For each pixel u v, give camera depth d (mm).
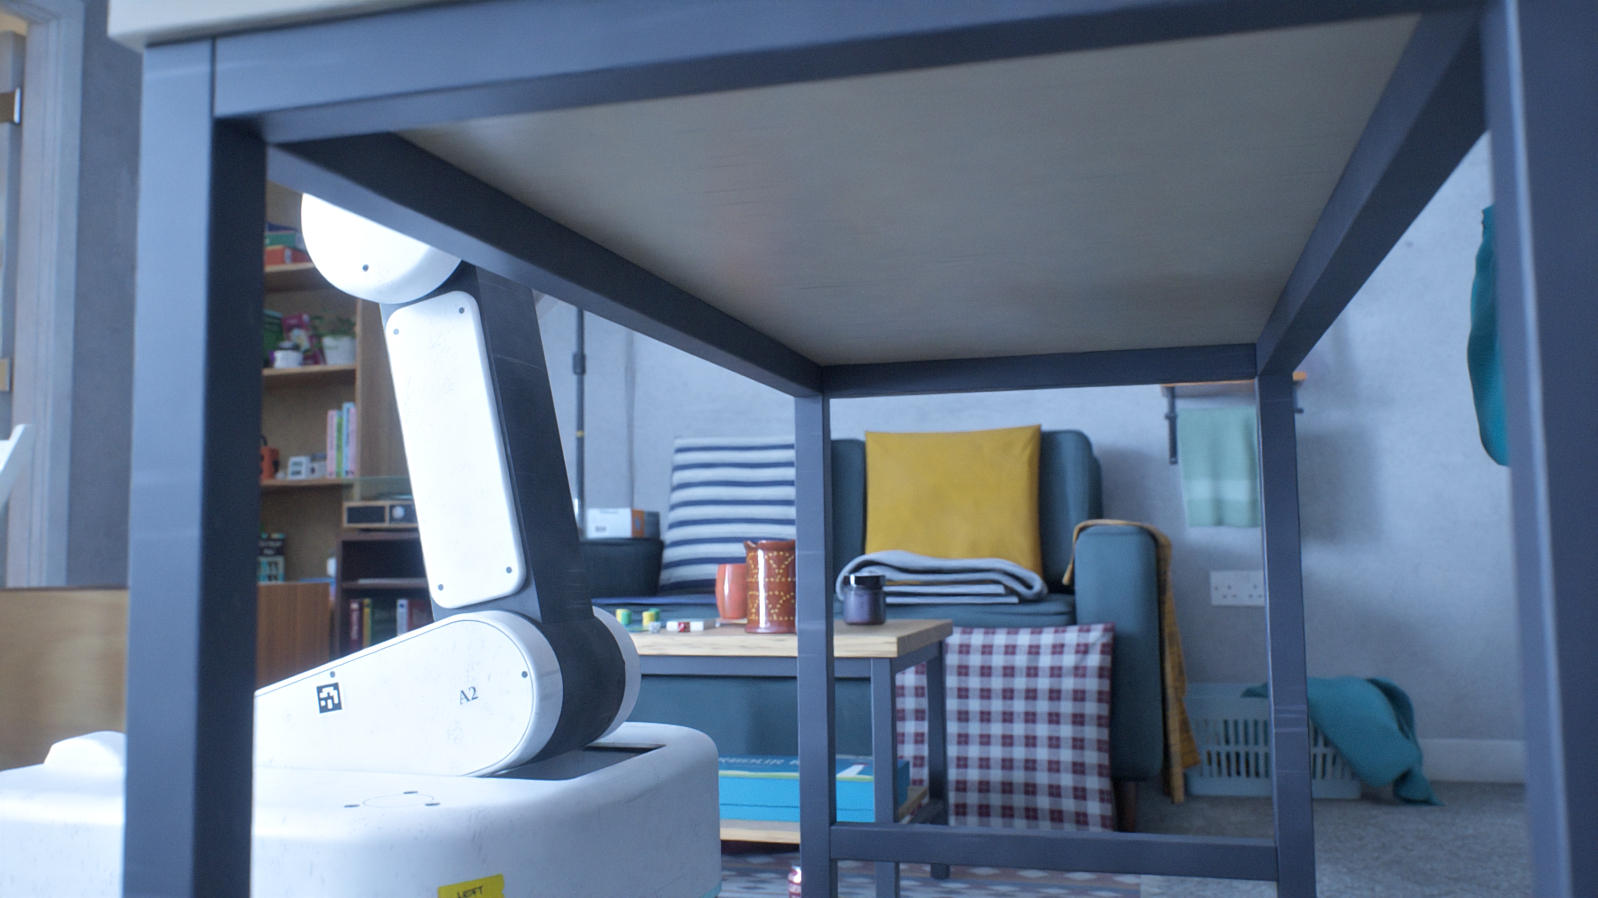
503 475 1110
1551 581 422
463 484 1120
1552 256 429
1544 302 428
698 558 3196
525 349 1188
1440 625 3088
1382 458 3151
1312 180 837
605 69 527
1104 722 2359
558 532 1161
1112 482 3331
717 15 515
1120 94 673
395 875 894
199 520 561
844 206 885
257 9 561
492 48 541
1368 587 3139
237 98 573
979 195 862
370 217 747
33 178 3454
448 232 784
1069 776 2309
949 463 3086
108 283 3621
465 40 544
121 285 3665
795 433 1644
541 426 1180
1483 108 586
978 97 675
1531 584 438
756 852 2398
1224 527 3244
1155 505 3296
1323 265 917
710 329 1224
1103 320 1344
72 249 3490
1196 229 963
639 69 524
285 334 4069
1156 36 498
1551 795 424
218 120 579
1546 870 432
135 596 567
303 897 904
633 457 3722
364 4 551
